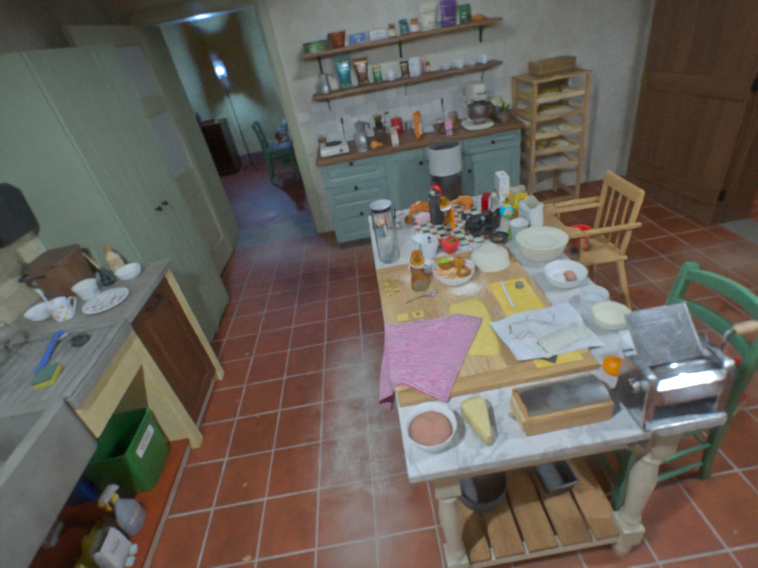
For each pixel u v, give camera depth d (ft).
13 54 5.538
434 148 9.758
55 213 6.742
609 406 3.238
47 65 5.923
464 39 11.359
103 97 7.113
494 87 12.067
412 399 3.753
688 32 9.776
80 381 4.720
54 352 5.342
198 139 13.132
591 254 7.025
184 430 6.916
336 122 12.158
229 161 22.159
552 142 12.306
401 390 3.817
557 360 3.860
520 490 5.069
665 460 4.894
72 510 6.193
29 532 3.805
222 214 13.977
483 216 6.511
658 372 3.197
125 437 6.674
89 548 5.599
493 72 11.845
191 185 11.714
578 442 3.223
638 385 3.108
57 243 7.020
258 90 21.776
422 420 3.477
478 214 6.528
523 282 4.989
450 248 5.858
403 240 6.612
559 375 3.779
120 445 6.709
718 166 9.855
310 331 9.492
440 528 5.433
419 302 4.995
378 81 11.367
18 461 3.826
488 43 11.470
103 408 5.110
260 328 9.922
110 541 5.221
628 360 3.215
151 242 7.752
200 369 7.746
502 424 3.469
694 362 3.202
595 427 3.307
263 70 21.300
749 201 10.256
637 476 3.945
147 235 7.663
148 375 6.191
